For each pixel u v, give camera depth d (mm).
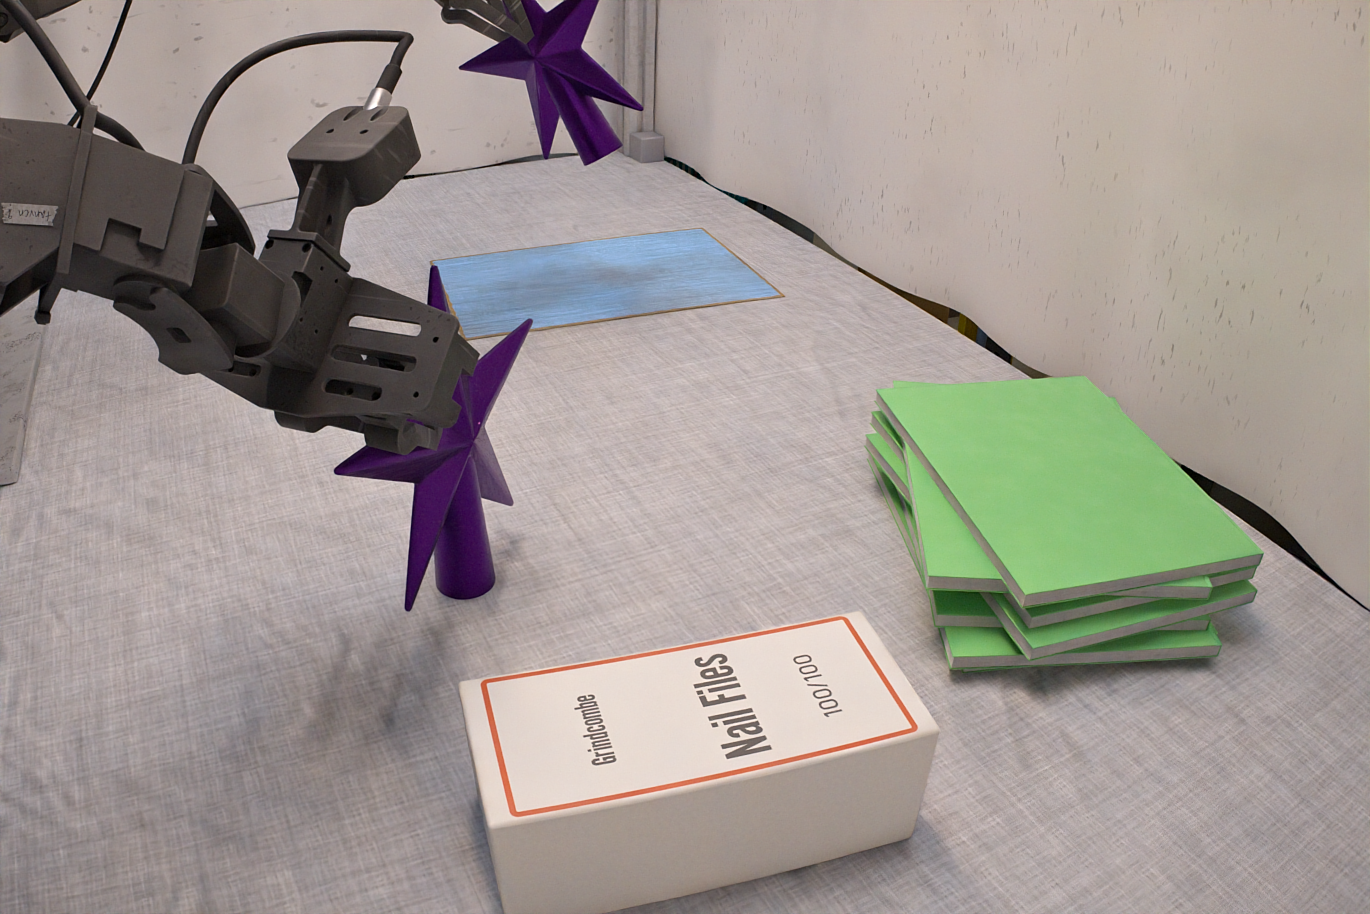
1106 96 749
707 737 420
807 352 906
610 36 1399
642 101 1415
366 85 1280
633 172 1374
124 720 499
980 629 568
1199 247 698
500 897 421
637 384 846
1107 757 506
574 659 567
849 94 1034
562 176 1353
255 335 394
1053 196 823
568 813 383
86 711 501
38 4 631
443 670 555
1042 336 879
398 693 537
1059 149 802
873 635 477
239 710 516
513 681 444
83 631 557
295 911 411
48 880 401
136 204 321
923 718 431
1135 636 562
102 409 792
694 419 799
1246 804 471
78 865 412
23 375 816
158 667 538
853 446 772
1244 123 632
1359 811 459
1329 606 611
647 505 698
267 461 730
